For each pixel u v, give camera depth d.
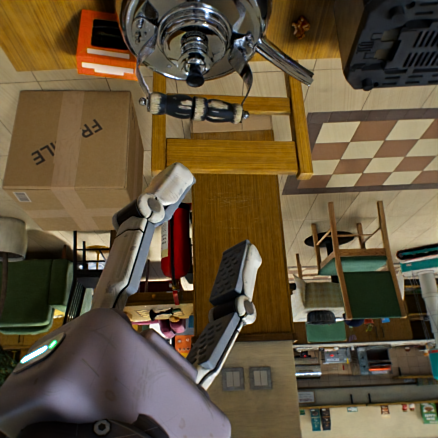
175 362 0.112
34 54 0.706
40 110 1.854
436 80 0.557
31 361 0.096
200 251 1.855
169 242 2.024
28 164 1.749
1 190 2.853
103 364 0.091
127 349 0.098
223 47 0.524
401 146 2.481
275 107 1.088
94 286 3.708
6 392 0.093
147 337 0.109
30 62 0.723
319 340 4.620
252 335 1.702
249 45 0.531
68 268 3.867
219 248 1.858
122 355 0.096
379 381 5.973
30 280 3.785
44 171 1.740
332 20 0.660
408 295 6.423
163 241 2.049
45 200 1.815
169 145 1.010
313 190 3.018
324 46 0.712
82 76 1.832
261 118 2.114
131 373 0.095
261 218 1.909
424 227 3.865
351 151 2.516
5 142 2.300
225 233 1.885
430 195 3.176
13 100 1.966
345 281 3.012
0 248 3.156
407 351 6.027
